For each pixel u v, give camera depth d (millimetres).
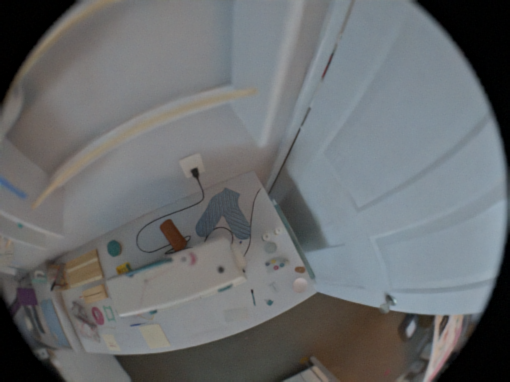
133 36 117
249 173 758
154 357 890
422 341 791
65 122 155
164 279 323
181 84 257
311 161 628
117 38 102
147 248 607
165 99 271
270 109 236
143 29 115
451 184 148
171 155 436
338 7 125
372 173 382
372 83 247
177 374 842
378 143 321
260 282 598
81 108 163
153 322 493
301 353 1020
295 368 948
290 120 520
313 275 673
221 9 134
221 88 297
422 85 128
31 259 295
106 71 142
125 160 352
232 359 983
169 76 227
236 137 500
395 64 156
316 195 710
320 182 632
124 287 300
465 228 115
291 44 130
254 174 758
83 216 414
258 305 564
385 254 413
